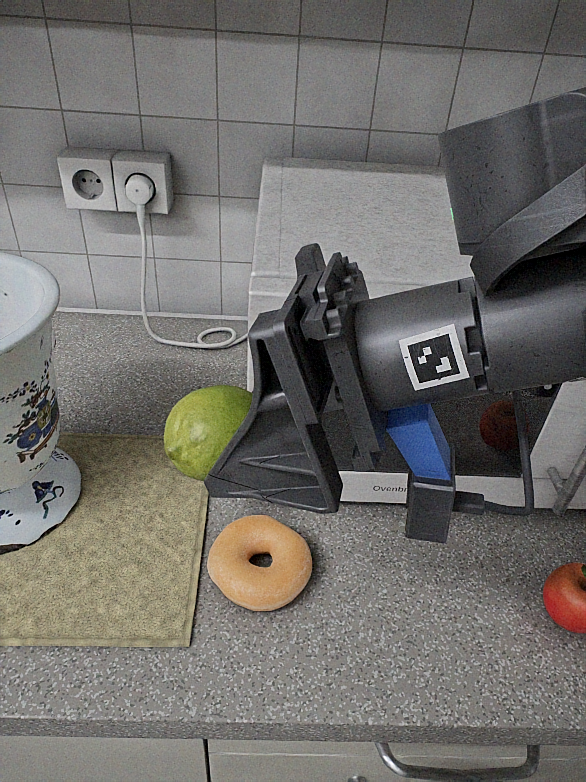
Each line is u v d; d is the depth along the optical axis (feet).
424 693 1.615
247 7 2.208
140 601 1.764
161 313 3.056
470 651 1.719
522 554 2.004
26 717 1.507
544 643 1.753
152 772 2.116
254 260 1.672
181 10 2.213
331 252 1.740
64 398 2.495
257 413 0.911
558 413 1.813
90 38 2.269
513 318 0.802
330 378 0.919
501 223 0.755
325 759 2.047
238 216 2.728
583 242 0.762
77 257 2.855
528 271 0.826
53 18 2.227
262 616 1.765
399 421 0.999
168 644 1.665
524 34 2.270
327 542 1.993
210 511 2.067
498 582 1.911
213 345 2.811
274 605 1.731
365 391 0.886
